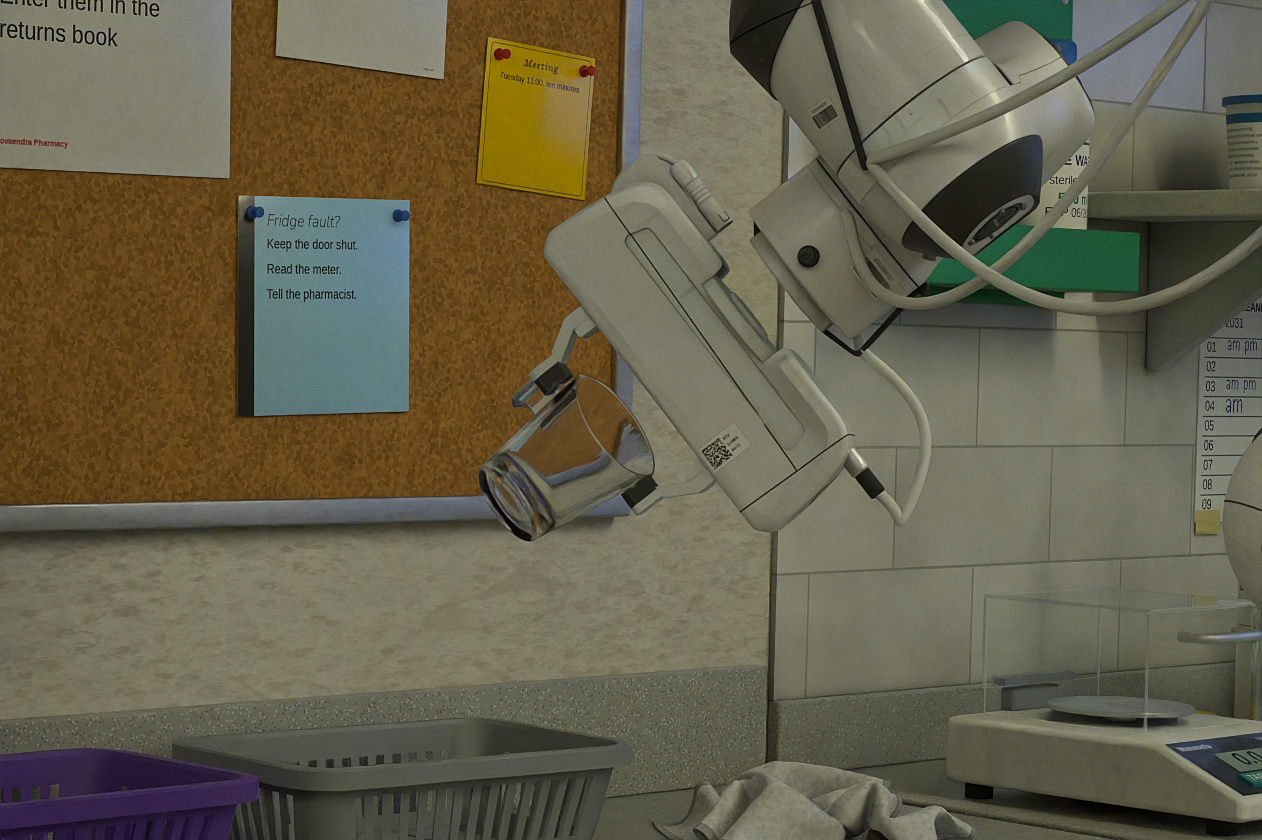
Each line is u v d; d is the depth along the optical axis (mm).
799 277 1659
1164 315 2810
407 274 2236
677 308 1697
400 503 2235
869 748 2585
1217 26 2881
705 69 2448
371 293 2214
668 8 2418
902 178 1565
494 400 2299
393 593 2255
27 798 1979
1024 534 2721
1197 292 2784
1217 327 2779
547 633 2358
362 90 2205
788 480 1683
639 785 2401
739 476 1688
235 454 2143
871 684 2594
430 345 2256
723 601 2483
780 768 2252
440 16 2247
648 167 1712
